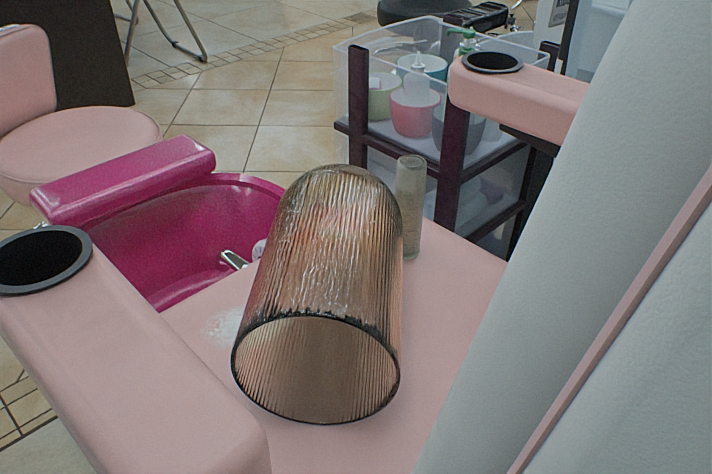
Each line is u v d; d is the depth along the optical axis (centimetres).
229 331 70.2
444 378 64.9
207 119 233.9
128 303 40.6
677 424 16.9
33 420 121.2
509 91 72.7
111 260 116.8
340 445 58.1
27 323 39.1
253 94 253.7
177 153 118.4
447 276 78.7
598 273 21.5
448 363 66.6
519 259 24.3
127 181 110.0
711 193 15.3
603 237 20.9
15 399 125.3
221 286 77.4
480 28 202.5
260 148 214.9
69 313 39.8
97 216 107.2
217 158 208.8
